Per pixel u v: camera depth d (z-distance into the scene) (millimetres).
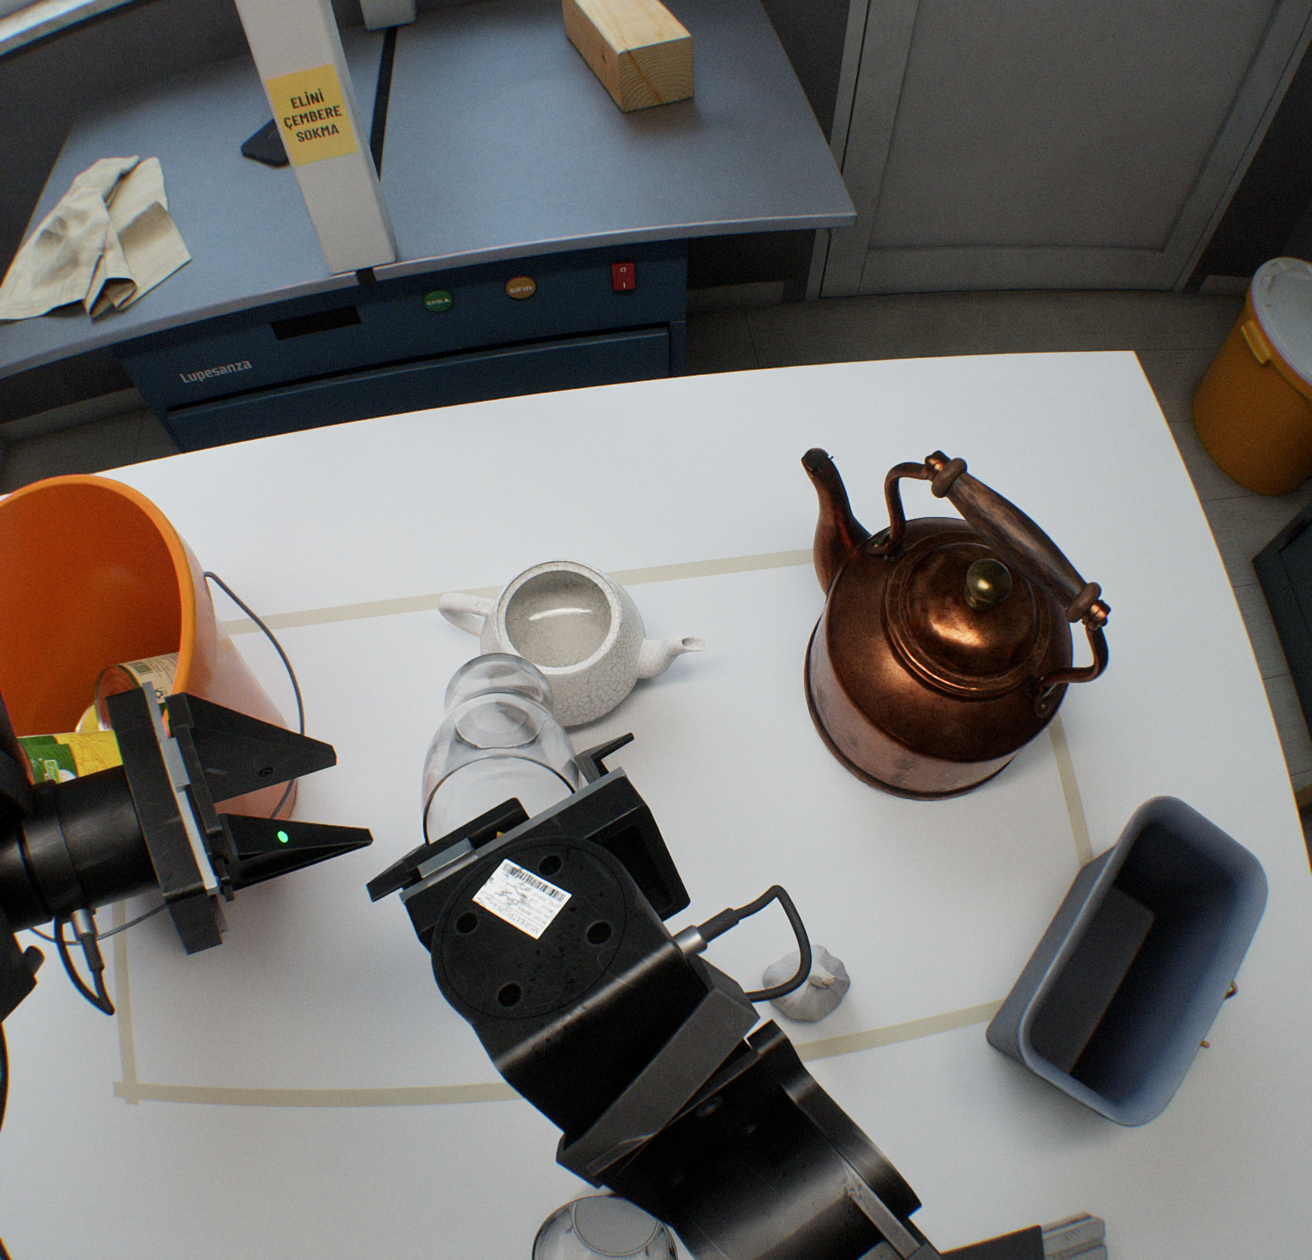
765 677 765
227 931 370
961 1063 636
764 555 809
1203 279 1847
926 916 684
